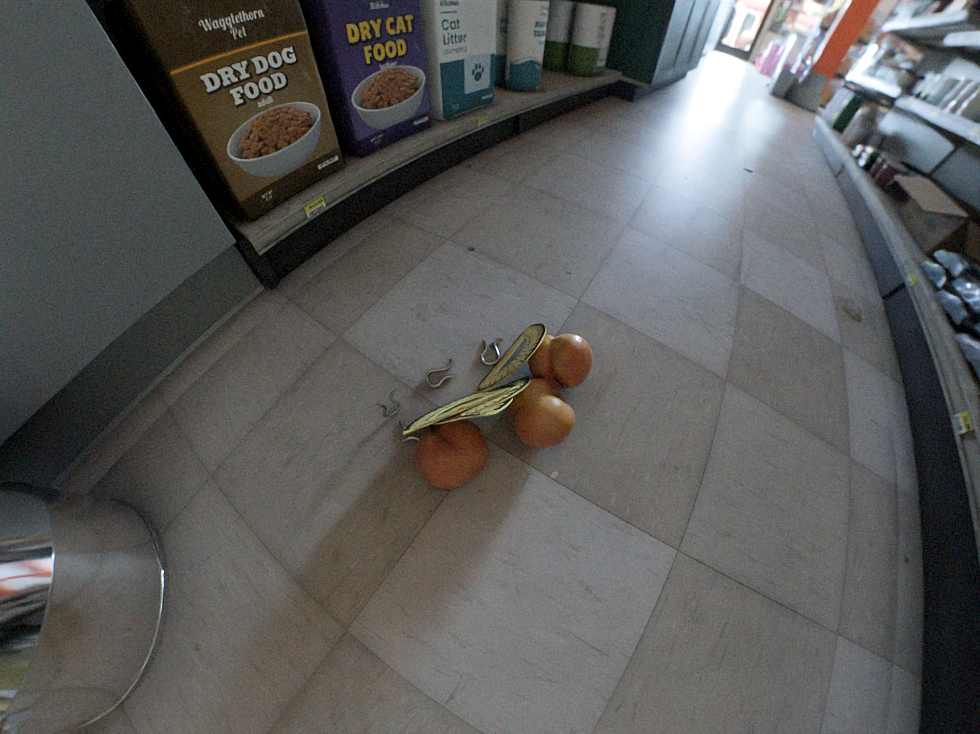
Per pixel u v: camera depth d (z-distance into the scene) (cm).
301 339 50.6
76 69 16.4
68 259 23.3
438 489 39.0
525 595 32.5
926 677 21.2
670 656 27.9
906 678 22.2
